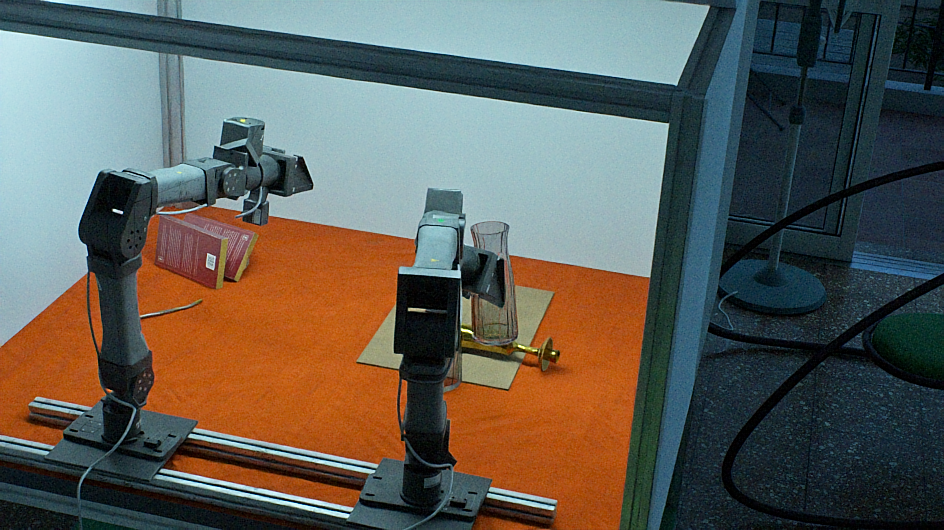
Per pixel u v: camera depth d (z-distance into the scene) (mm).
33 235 2766
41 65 2694
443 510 2241
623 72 2948
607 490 2393
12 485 2393
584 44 2945
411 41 3043
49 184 2795
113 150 3034
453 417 2573
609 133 3010
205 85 3217
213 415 2538
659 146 2993
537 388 2678
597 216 3095
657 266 1908
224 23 3141
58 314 2840
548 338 2713
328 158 3210
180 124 3244
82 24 1988
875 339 3930
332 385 2651
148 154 3201
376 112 3133
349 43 1925
